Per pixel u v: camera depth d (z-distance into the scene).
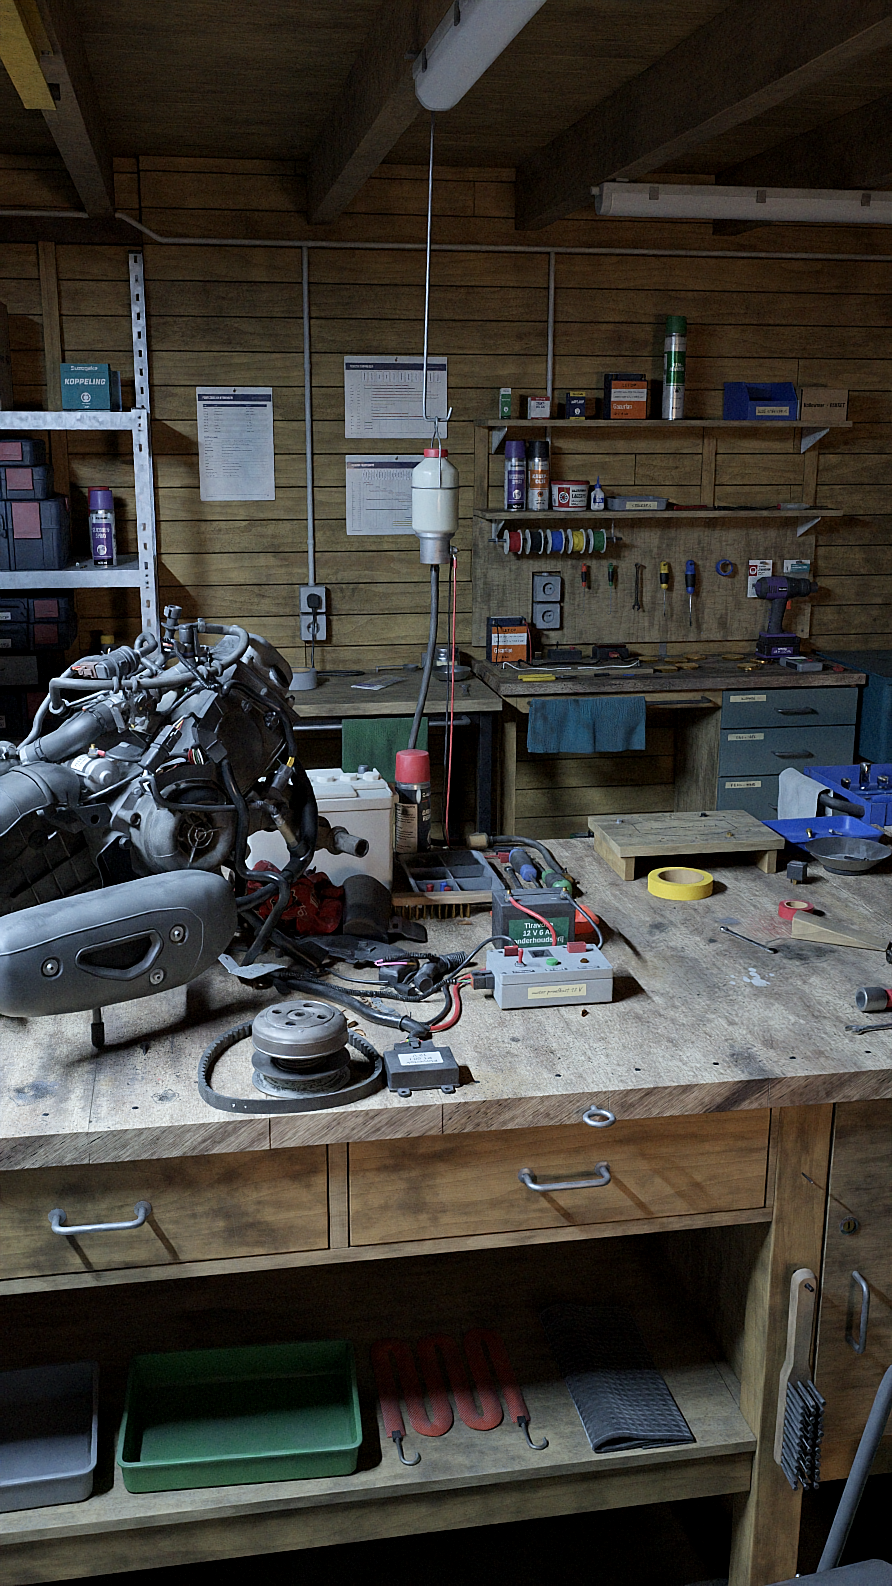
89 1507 1.785
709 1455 1.900
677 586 4.501
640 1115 1.716
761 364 4.398
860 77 3.043
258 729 1.986
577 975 1.933
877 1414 1.631
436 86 2.092
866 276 4.387
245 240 4.030
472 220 4.146
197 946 1.816
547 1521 2.184
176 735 1.853
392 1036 1.848
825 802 2.881
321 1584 2.064
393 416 4.236
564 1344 2.076
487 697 3.959
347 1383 2.001
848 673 4.238
